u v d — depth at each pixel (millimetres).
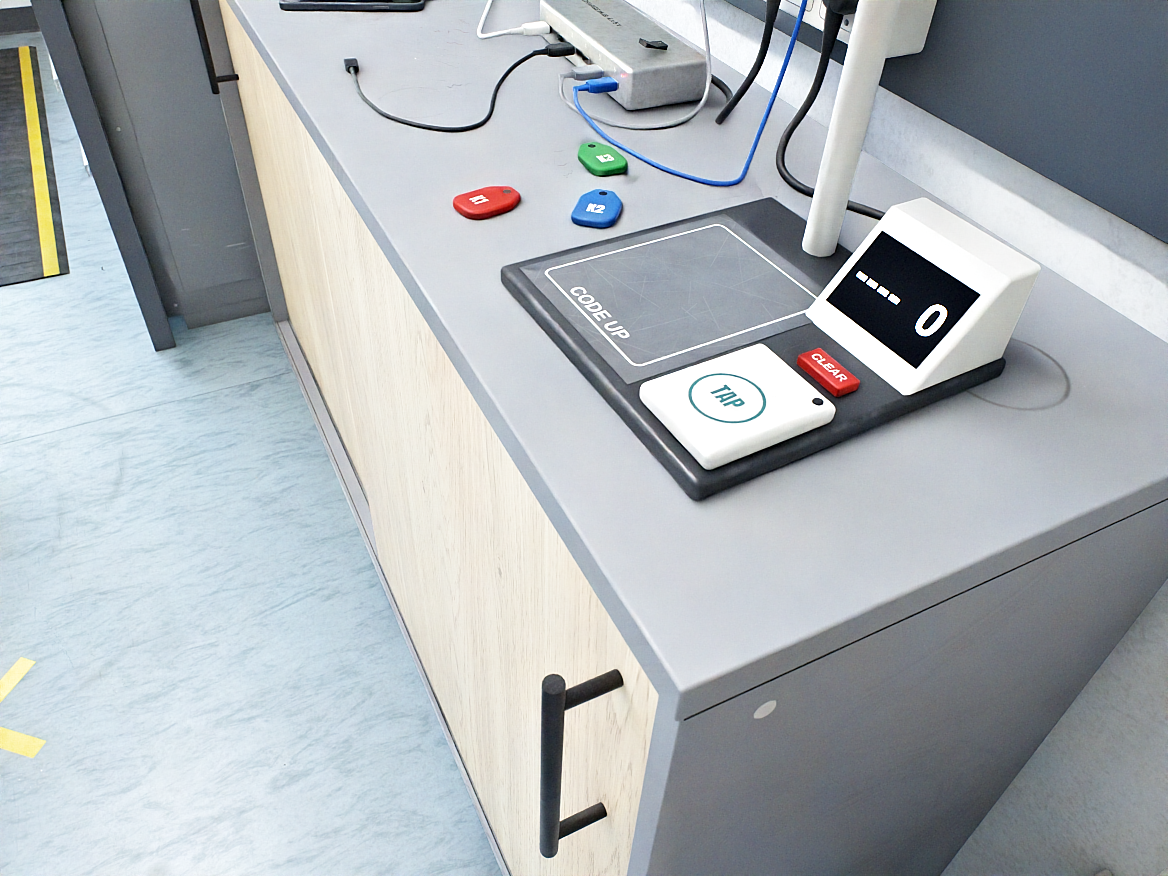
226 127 1627
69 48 1400
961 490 451
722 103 804
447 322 540
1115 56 520
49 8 1356
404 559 1068
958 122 632
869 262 515
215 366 1761
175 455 1574
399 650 1298
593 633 480
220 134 1630
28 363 1745
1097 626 596
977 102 613
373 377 899
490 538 634
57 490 1502
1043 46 558
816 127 773
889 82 678
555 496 438
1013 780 801
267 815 1115
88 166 1674
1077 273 603
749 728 424
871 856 724
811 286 559
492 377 503
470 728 971
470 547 705
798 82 799
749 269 571
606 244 588
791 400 458
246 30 943
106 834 1090
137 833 1092
